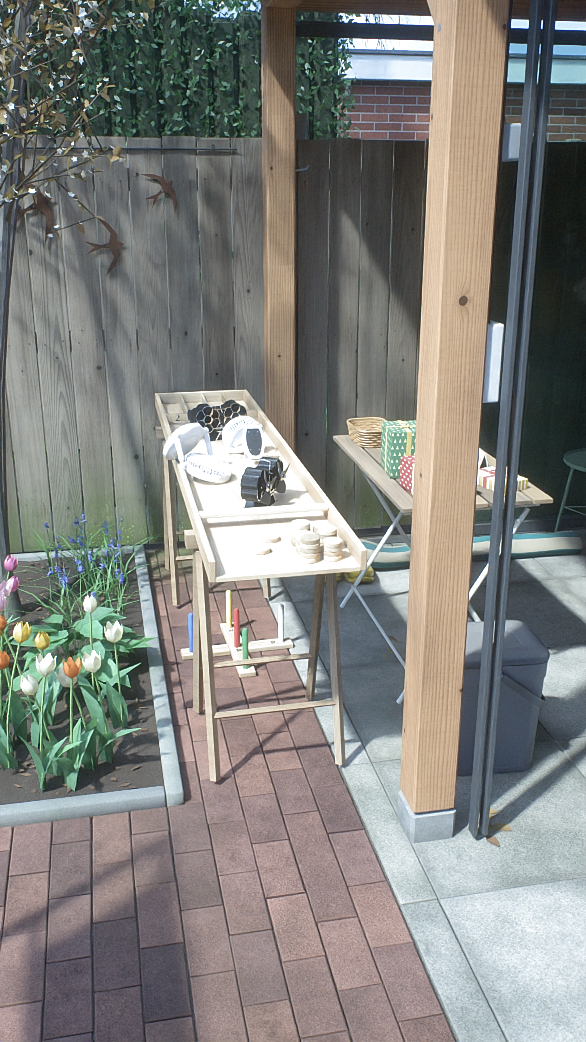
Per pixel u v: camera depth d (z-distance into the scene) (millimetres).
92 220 4033
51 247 4035
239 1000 2084
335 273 4318
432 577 2317
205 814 2691
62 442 4319
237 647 3597
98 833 2611
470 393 2177
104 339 4222
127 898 2376
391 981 2133
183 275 4183
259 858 2516
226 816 2681
